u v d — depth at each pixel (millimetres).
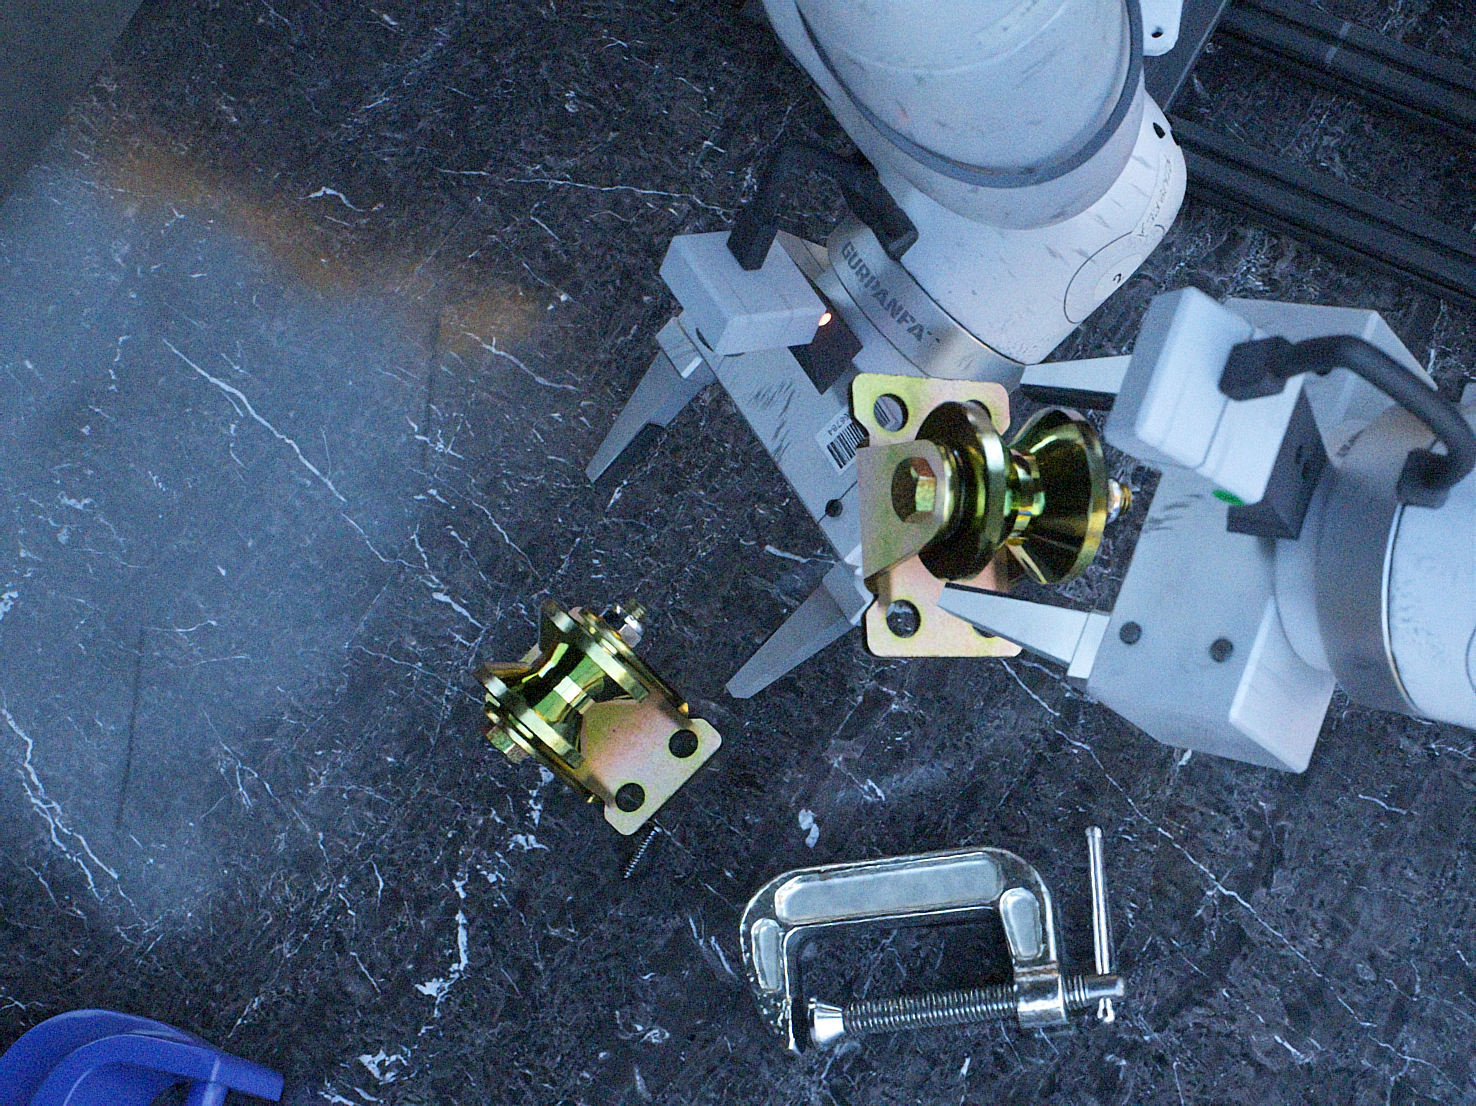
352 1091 820
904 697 844
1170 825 823
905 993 814
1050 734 835
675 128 917
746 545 865
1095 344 876
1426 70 874
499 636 863
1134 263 726
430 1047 823
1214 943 810
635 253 903
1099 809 826
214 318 910
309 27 944
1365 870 812
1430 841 813
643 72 925
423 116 928
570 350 894
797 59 636
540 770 848
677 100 920
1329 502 531
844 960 819
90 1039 798
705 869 832
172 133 935
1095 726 835
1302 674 569
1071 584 851
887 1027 798
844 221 729
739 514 869
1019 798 830
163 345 909
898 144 587
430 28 939
